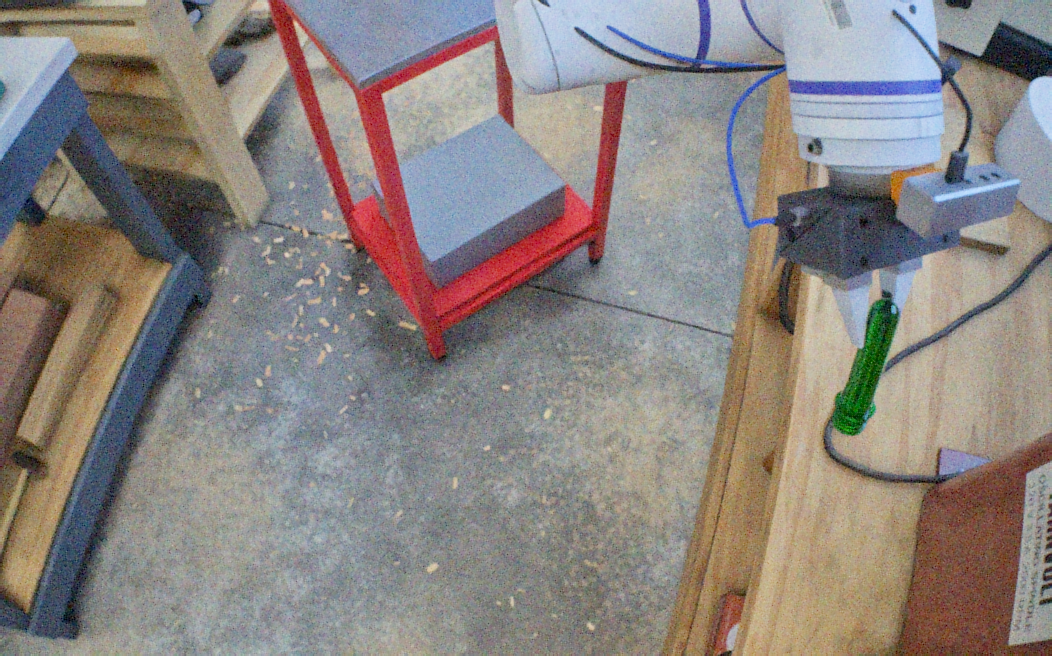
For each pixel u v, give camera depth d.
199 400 1.431
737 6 0.438
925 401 0.614
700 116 1.749
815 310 0.656
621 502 1.340
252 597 1.256
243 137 1.518
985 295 0.663
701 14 0.440
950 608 0.449
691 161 1.684
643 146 1.704
